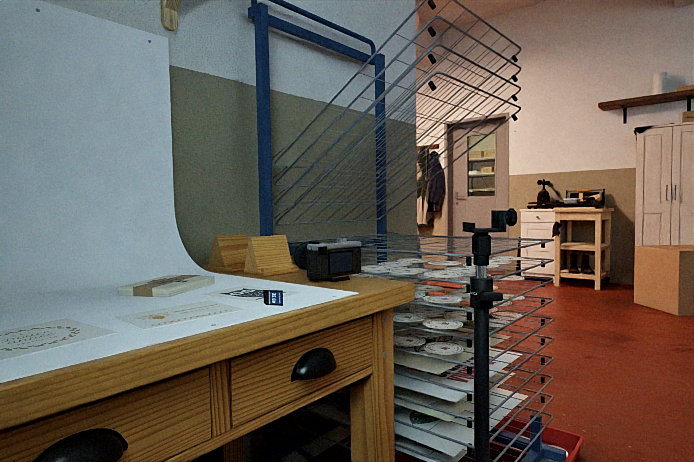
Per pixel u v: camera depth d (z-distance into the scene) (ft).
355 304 2.578
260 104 4.391
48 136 3.229
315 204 4.984
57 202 3.279
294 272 3.618
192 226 4.169
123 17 3.669
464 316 3.838
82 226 3.384
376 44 6.252
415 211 7.108
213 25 4.298
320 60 5.414
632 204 16.538
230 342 1.935
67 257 3.205
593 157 17.273
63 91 3.296
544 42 18.202
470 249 21.258
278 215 4.957
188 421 1.916
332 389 2.615
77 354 1.607
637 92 16.286
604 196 16.888
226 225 4.449
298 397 2.404
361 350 2.810
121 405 1.703
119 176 3.605
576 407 6.688
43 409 1.413
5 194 3.046
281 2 4.685
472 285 2.478
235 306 2.353
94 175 3.465
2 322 2.096
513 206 19.291
